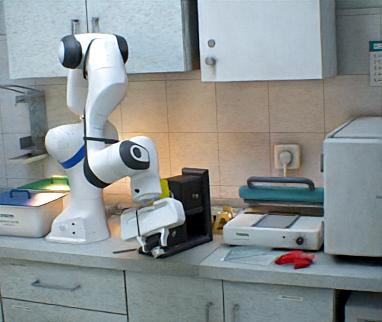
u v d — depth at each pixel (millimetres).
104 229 2205
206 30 2115
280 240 1961
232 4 2066
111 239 2194
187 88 2462
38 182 2627
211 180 2489
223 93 2409
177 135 2512
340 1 2193
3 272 2204
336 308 1808
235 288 1868
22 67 2351
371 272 1733
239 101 2391
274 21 2022
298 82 2292
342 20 2194
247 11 2050
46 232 2276
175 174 2544
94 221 2178
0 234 2309
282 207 2214
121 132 2606
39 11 2283
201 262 1906
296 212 2111
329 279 1739
